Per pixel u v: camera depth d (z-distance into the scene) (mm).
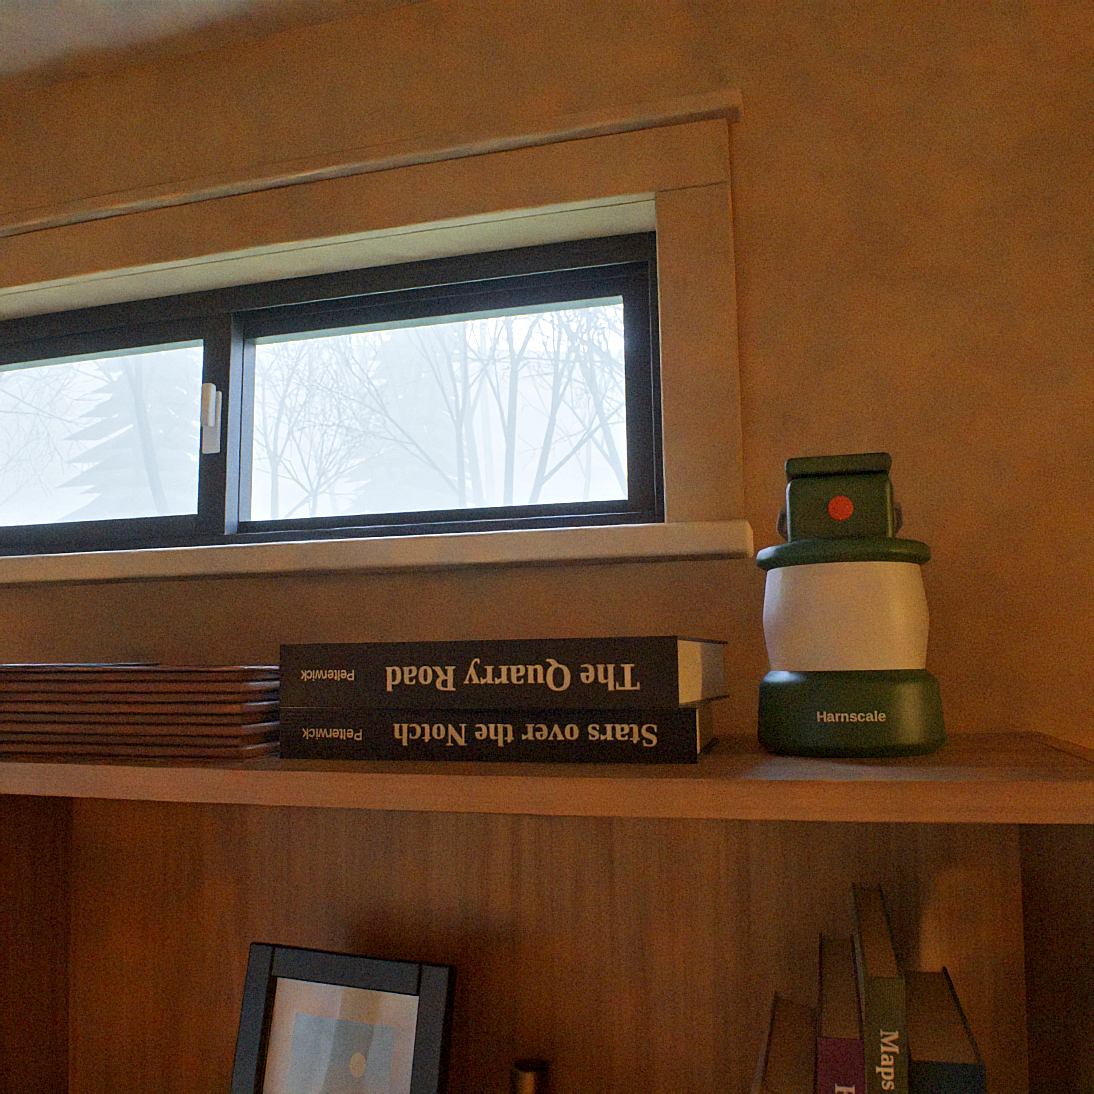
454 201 823
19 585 897
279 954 706
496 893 748
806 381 744
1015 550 691
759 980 690
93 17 876
